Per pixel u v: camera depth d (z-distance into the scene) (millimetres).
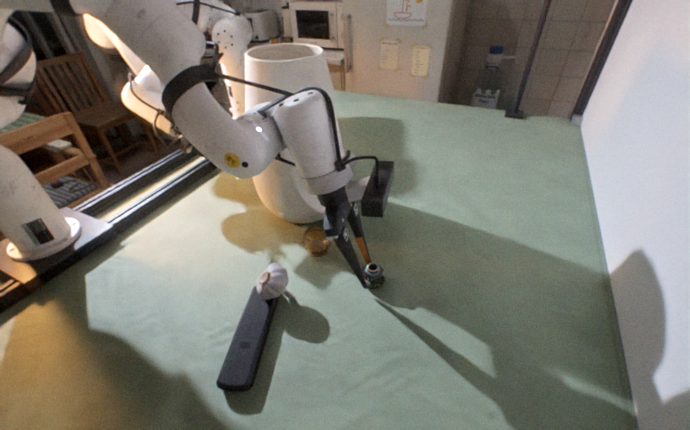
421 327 539
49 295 619
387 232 725
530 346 506
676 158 494
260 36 2435
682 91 528
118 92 3116
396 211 782
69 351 528
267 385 474
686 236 424
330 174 458
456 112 1244
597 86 1035
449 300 578
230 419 441
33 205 616
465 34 2146
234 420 440
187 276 644
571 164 921
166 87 390
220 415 445
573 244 675
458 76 2311
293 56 657
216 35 946
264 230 745
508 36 2054
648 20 757
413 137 1090
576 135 1059
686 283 400
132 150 3149
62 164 1384
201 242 721
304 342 525
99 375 495
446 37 1664
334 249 689
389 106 1318
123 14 382
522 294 583
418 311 563
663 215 487
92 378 492
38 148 2181
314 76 565
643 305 476
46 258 646
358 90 2035
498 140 1051
